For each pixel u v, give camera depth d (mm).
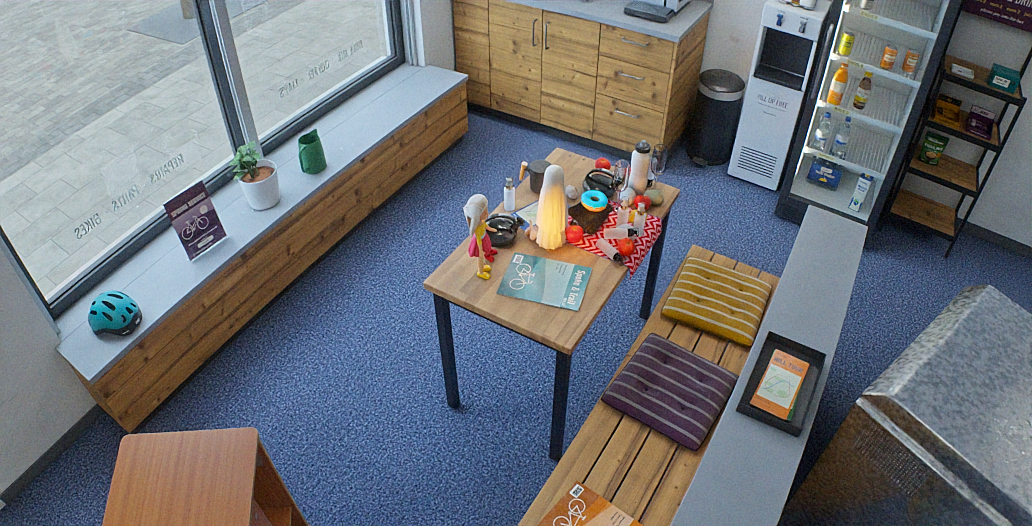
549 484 2041
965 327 1798
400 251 3480
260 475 1968
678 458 2102
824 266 2182
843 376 2876
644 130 3808
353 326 3107
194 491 1696
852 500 1884
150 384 2583
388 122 3519
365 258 3442
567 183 2669
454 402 2744
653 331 2493
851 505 1896
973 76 2876
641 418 2180
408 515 2426
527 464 2591
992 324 1805
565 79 3877
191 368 2781
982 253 3489
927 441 1571
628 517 1951
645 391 2246
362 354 2986
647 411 2183
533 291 2232
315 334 3069
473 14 3920
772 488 1595
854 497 1872
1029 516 1359
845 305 2050
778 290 2100
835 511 1971
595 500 1994
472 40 4051
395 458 2605
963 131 3039
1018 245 3462
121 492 1675
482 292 2235
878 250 3498
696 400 2203
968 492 1504
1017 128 3095
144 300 2571
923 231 3624
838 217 2375
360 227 3621
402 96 3722
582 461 2100
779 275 3353
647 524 1937
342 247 3504
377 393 2833
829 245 2260
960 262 3431
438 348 3015
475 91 4304
